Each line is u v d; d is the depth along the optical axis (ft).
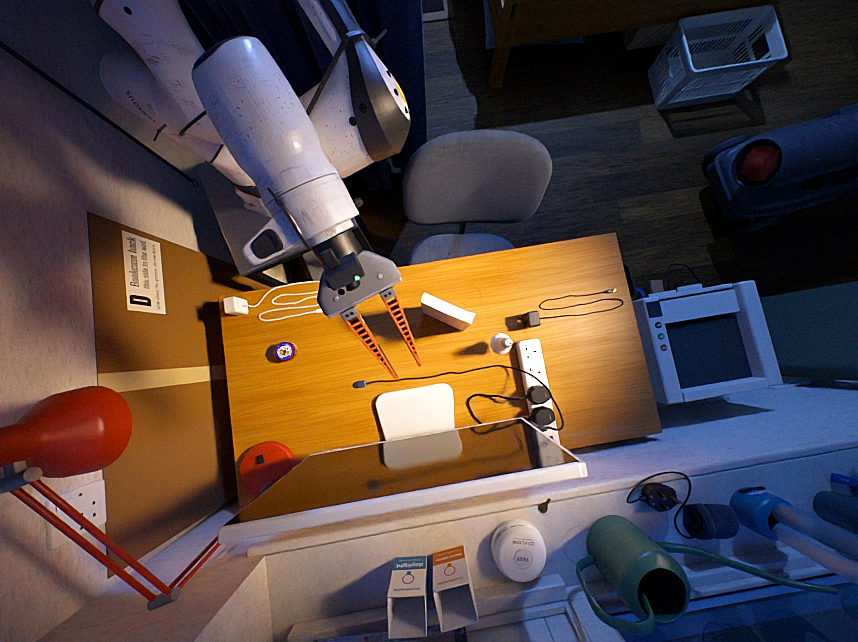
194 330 2.875
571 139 5.642
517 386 2.787
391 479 1.573
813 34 5.900
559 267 2.902
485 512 2.042
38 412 1.322
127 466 2.152
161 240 2.706
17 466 1.215
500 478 1.390
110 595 1.874
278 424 2.733
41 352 1.808
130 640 1.490
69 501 1.793
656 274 5.401
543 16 4.642
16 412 1.663
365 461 1.942
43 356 1.814
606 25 4.950
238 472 2.689
